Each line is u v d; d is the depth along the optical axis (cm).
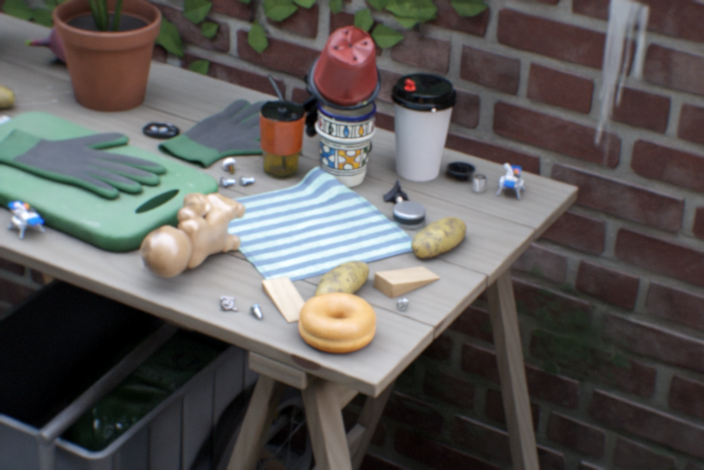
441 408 269.5
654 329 241.7
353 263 198.7
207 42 262.3
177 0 262.2
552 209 221.5
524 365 257.0
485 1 233.3
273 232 210.9
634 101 227.7
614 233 238.7
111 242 203.0
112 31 237.9
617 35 224.5
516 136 239.9
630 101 228.0
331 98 219.5
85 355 267.7
